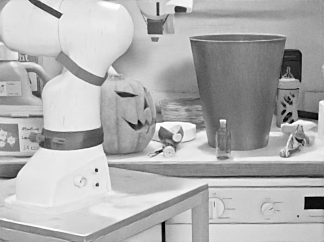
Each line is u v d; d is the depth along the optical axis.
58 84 1.621
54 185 1.599
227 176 2.210
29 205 1.610
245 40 2.367
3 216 1.574
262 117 2.267
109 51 1.605
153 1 1.938
